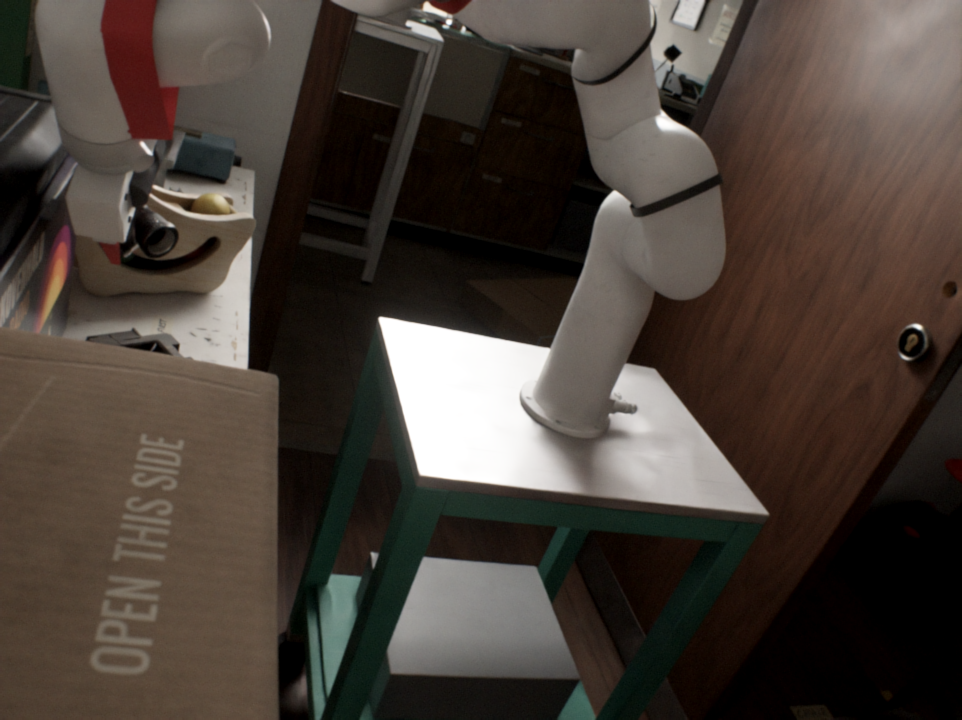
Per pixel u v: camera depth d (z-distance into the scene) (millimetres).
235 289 1023
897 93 1221
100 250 865
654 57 4936
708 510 947
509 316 2938
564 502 888
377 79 3196
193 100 1481
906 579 2177
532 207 3617
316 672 1163
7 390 347
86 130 551
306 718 1321
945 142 1121
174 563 293
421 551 879
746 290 1505
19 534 279
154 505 316
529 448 939
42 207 594
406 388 973
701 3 4501
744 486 1022
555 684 1157
